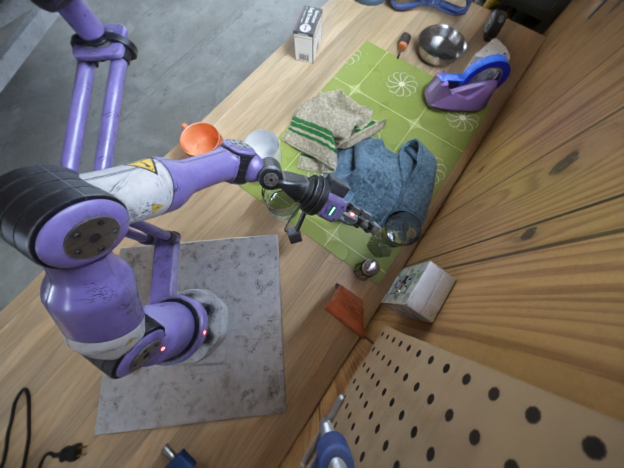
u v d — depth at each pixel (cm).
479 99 67.5
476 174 53.7
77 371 51.6
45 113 176.4
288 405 50.5
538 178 29.1
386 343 31.6
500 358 17.9
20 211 15.0
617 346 12.2
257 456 47.9
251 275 56.1
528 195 28.7
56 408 49.6
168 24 203.7
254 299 54.6
